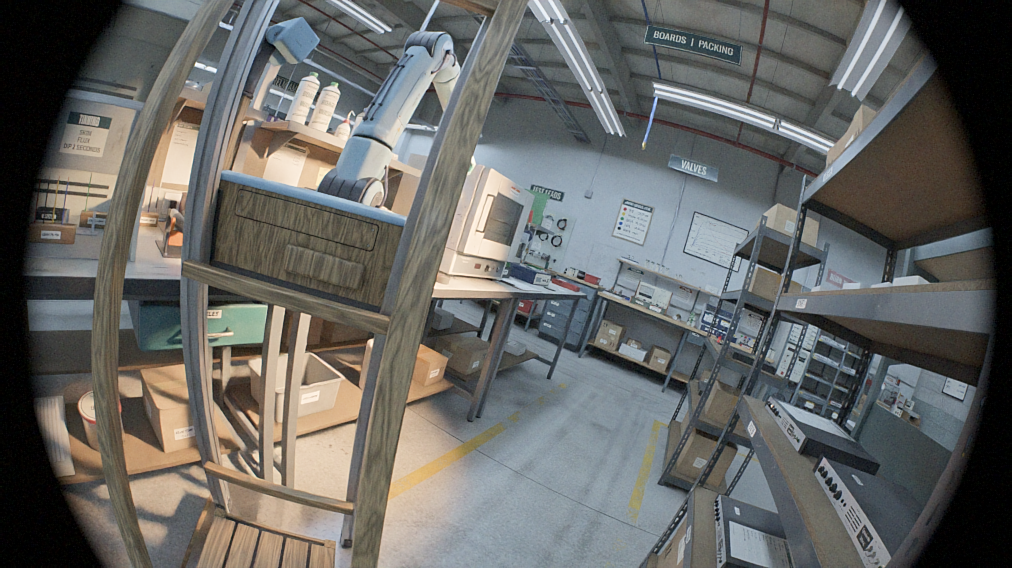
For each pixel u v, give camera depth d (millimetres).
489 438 2240
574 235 5713
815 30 1687
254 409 1313
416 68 720
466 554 1232
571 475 2066
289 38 493
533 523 1543
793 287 1901
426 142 6952
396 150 7049
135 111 623
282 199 572
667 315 4878
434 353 2381
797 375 3748
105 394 255
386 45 5191
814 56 2037
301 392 1385
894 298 361
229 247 575
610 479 2119
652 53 3458
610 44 3303
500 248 2081
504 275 2650
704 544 884
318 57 5707
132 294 472
